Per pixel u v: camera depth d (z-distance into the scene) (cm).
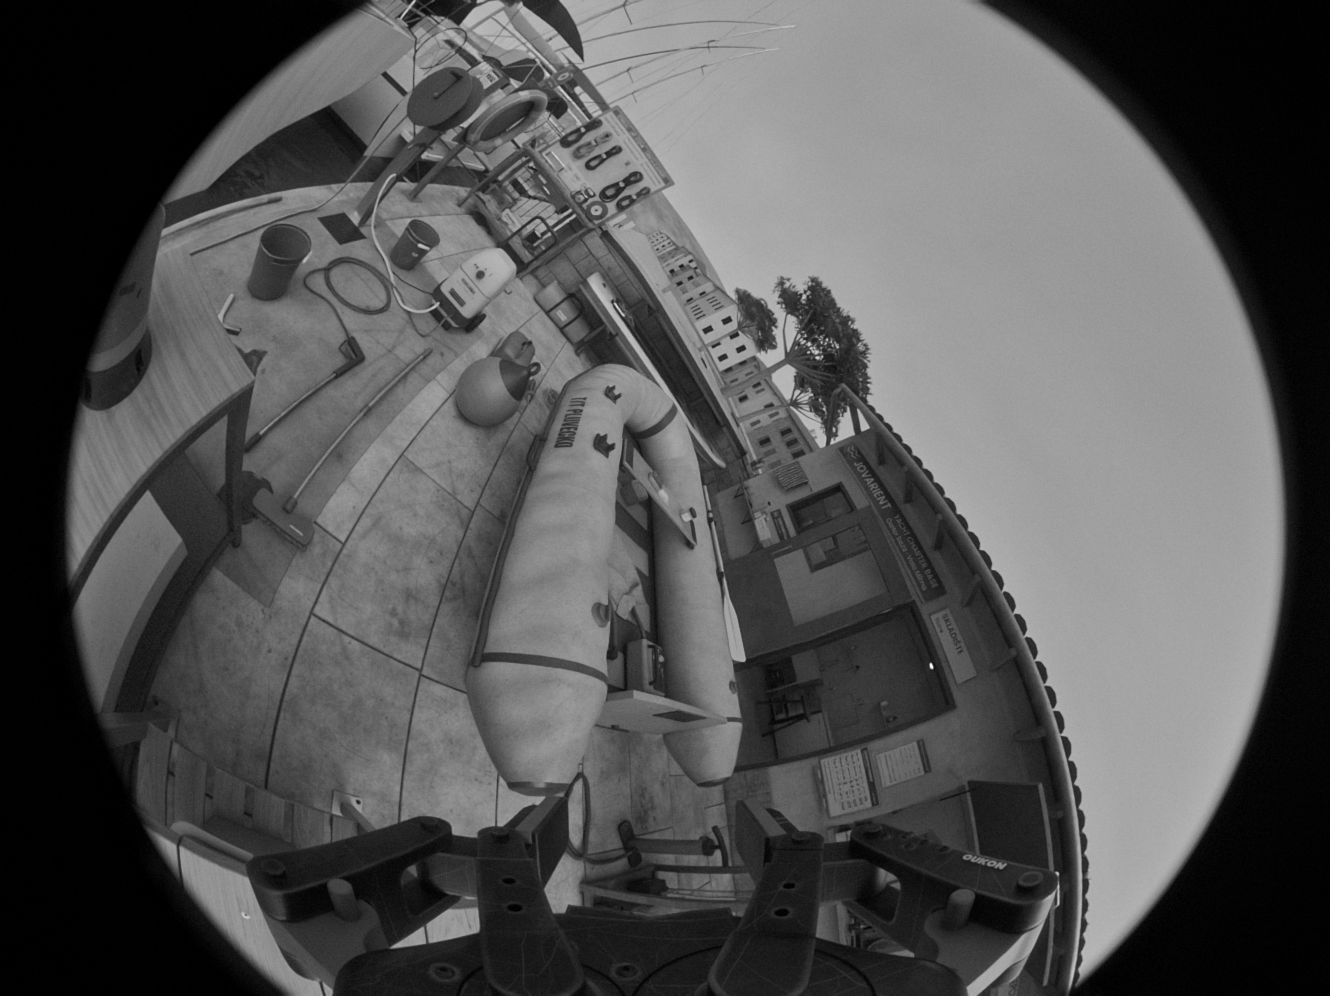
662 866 129.1
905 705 400.5
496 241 242.1
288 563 60.5
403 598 99.1
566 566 91.0
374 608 86.7
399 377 117.2
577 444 124.2
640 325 360.1
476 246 207.5
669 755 205.2
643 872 121.8
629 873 115.8
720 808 226.9
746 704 383.7
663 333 370.7
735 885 181.8
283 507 58.4
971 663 200.7
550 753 63.0
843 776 207.9
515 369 150.0
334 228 74.2
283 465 63.6
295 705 47.6
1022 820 71.1
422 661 96.6
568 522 101.8
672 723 121.4
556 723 65.8
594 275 269.4
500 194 202.2
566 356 304.4
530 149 162.5
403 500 112.0
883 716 395.8
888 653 461.4
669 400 236.2
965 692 192.1
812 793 211.6
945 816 265.1
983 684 185.9
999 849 81.9
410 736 78.4
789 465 421.5
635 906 104.5
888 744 205.3
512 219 227.9
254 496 51.7
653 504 243.1
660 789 179.2
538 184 193.3
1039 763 118.3
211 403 14.4
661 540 216.9
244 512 47.5
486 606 77.9
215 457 37.2
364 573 87.3
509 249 257.6
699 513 229.9
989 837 98.1
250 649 40.3
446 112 52.2
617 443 150.1
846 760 215.0
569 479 110.9
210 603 31.0
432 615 108.2
